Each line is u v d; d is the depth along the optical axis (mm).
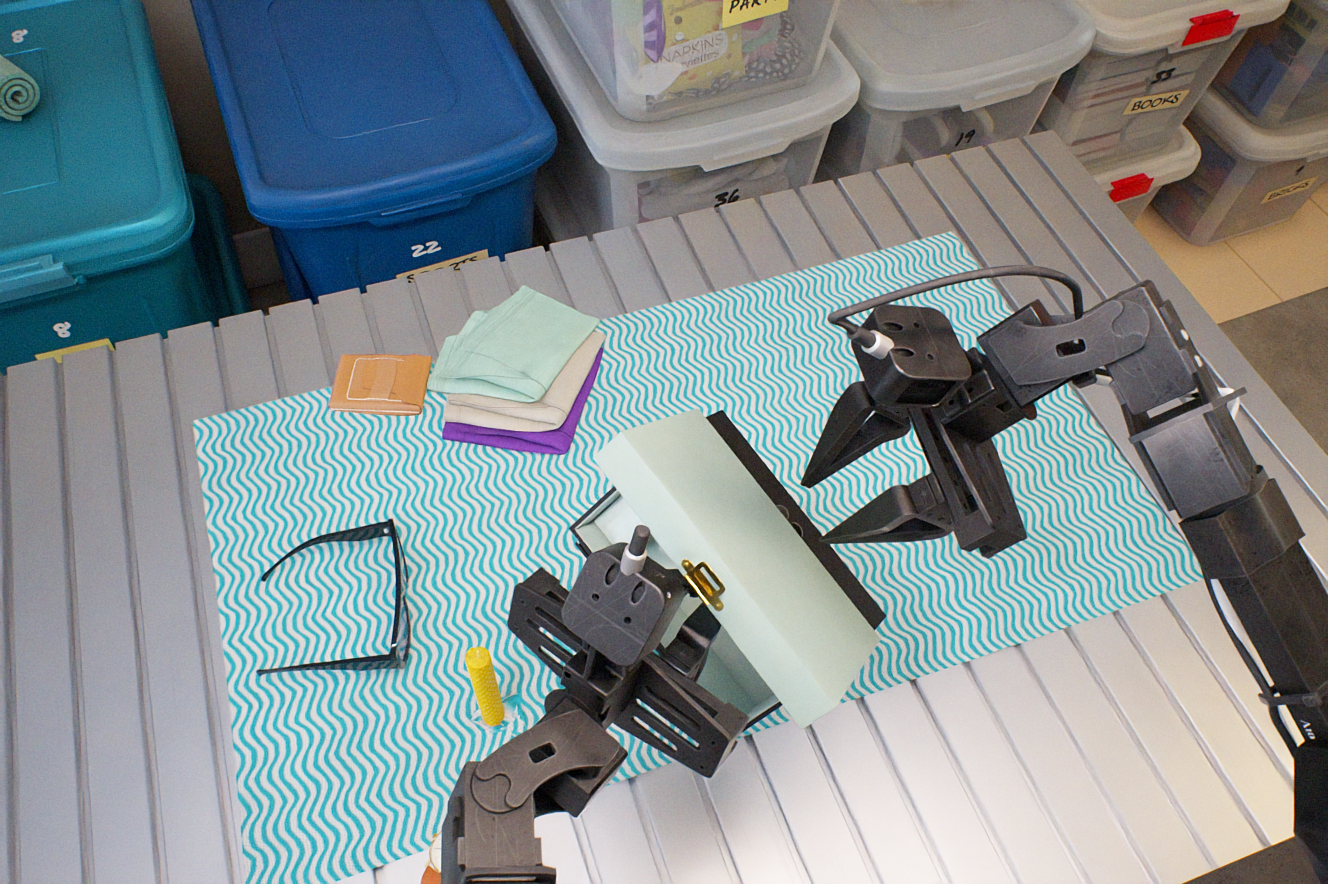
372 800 955
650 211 1674
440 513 1125
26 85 1444
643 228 1378
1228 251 2506
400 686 1016
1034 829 965
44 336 1452
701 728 577
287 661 1026
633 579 517
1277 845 929
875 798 975
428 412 1198
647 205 1674
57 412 1182
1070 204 1436
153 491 1128
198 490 1131
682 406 1217
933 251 1374
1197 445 516
